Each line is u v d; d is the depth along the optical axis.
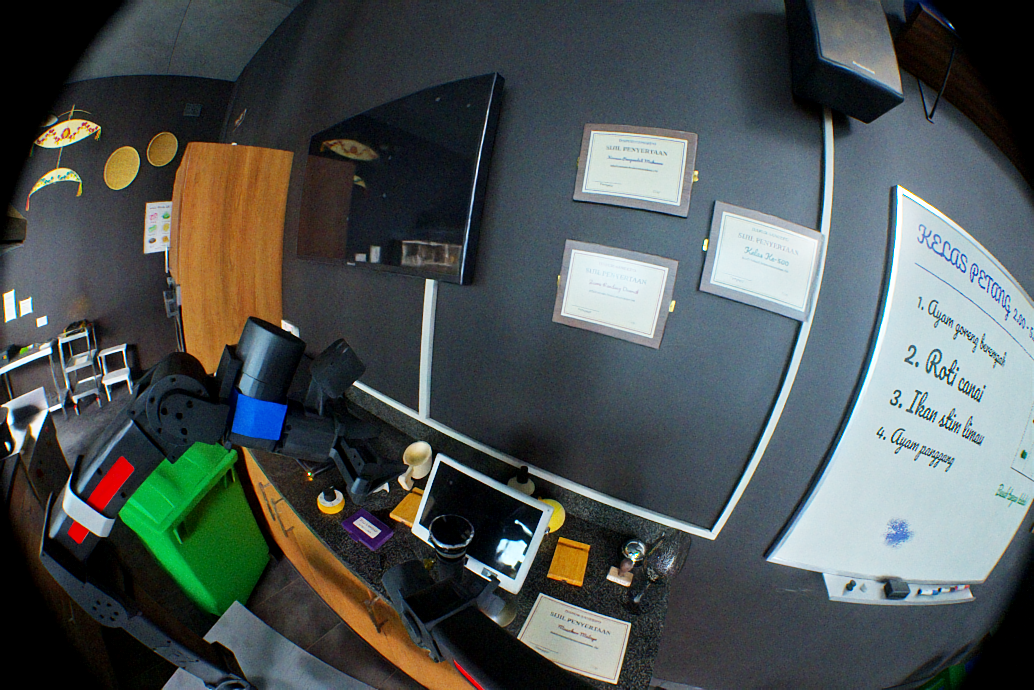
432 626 0.218
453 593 0.264
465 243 0.706
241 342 0.198
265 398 0.210
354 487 0.246
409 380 1.016
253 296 1.240
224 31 0.871
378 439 0.997
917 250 0.294
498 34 0.601
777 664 0.597
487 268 0.790
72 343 0.943
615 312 0.657
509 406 0.854
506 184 0.713
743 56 0.378
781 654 0.589
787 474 0.554
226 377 0.181
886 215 0.331
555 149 0.639
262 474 0.812
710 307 0.578
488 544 0.562
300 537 0.767
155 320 2.093
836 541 0.482
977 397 0.217
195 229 0.843
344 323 1.134
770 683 0.612
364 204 0.836
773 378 0.542
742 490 0.598
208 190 0.830
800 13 0.176
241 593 0.751
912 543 0.340
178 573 0.510
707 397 0.618
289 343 0.218
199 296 0.962
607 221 0.633
